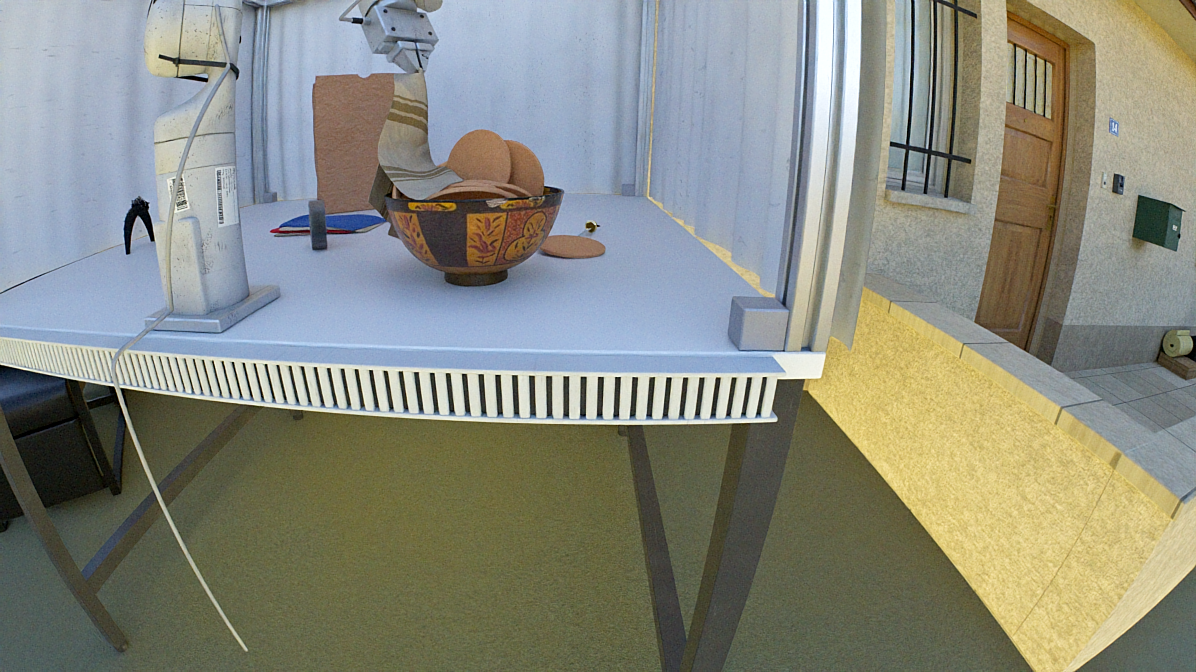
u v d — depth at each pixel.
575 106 1.522
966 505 1.146
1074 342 2.380
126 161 0.834
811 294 0.391
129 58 0.749
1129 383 2.244
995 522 1.017
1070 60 1.958
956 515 1.182
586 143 1.571
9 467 0.426
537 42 1.449
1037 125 2.121
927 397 1.385
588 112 1.539
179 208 0.345
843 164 0.347
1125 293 2.314
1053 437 0.861
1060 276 2.332
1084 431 0.756
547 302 0.497
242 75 1.289
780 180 0.525
